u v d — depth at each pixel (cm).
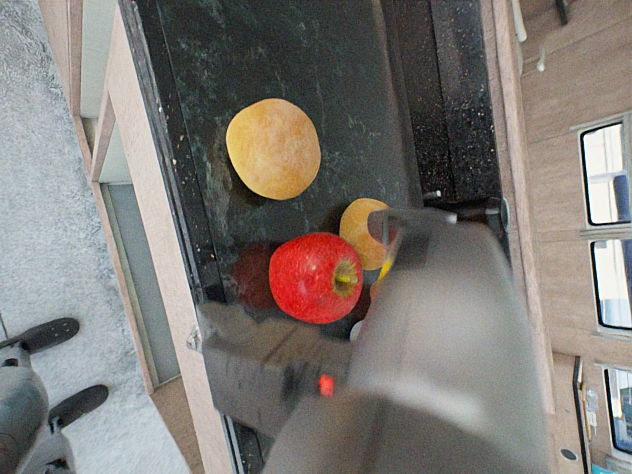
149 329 89.4
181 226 22.0
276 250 23.9
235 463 24.7
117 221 85.4
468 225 9.4
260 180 21.8
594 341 259.2
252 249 24.4
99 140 53.9
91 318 84.8
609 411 269.1
